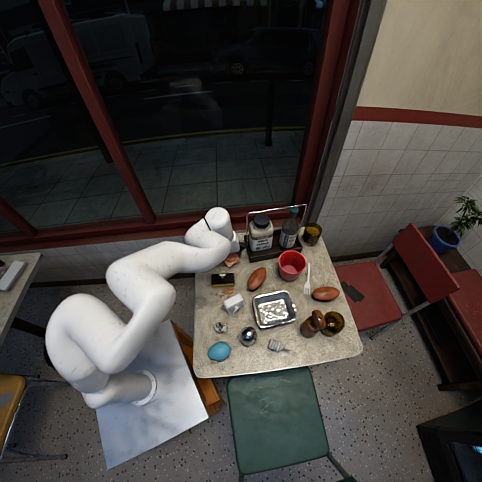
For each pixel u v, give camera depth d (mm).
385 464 882
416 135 844
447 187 1137
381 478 843
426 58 596
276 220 1312
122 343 305
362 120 782
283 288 821
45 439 948
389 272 1653
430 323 1242
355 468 887
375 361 1235
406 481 818
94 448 948
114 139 808
